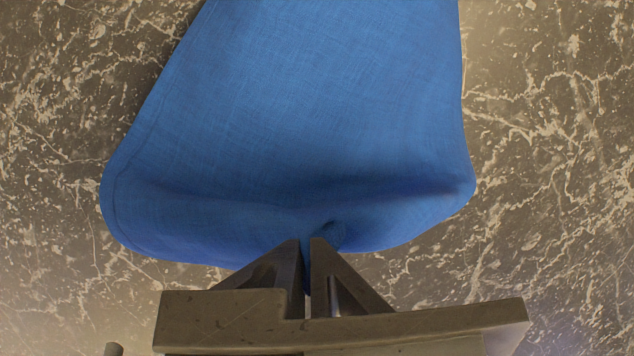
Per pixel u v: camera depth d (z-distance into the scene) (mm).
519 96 286
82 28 242
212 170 205
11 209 290
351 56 186
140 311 338
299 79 186
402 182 223
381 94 205
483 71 277
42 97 257
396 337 96
